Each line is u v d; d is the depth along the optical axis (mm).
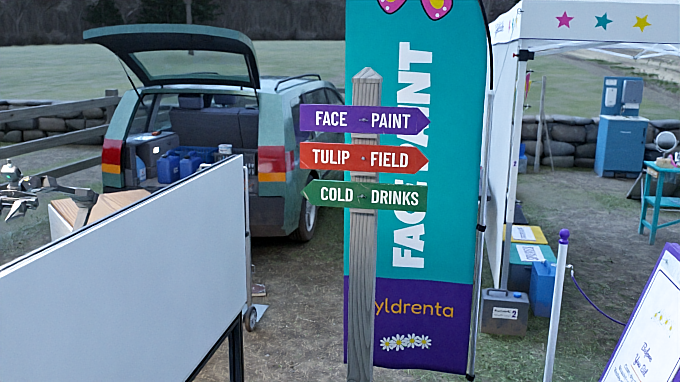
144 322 1464
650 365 2274
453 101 2246
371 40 2249
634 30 3318
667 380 2116
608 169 8519
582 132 9179
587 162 9250
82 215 2223
